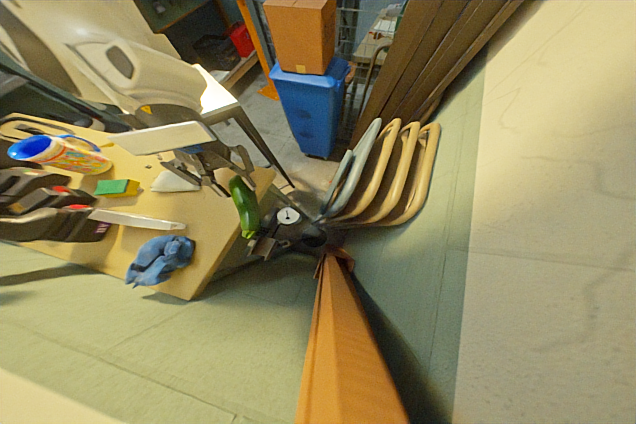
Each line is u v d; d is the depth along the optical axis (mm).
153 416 125
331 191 452
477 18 251
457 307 148
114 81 135
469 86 304
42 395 121
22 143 298
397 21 683
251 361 193
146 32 190
